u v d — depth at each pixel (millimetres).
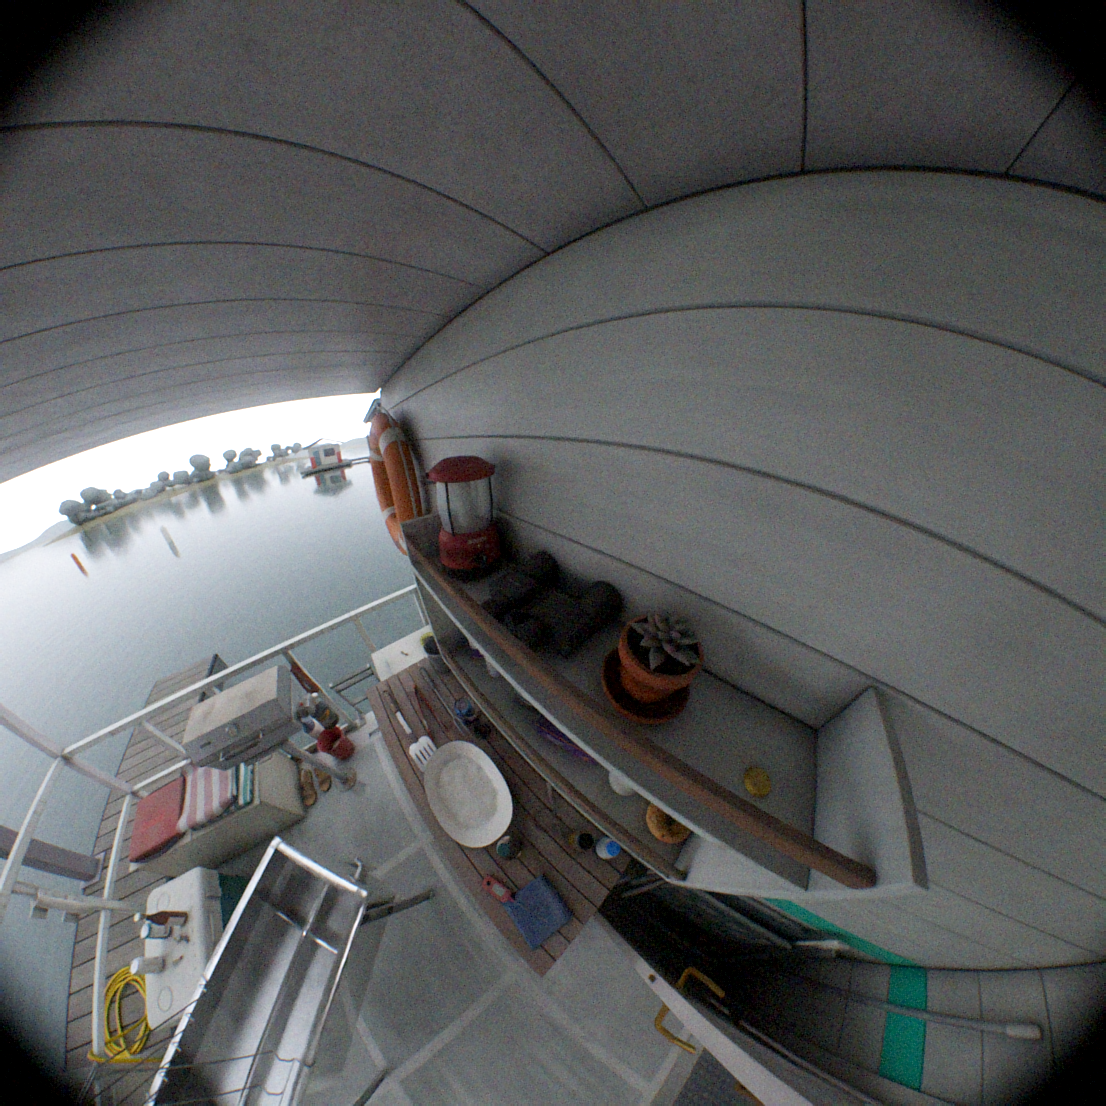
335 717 884
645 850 220
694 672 177
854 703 131
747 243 86
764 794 126
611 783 350
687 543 236
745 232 82
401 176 68
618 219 133
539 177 88
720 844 108
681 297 142
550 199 111
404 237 136
